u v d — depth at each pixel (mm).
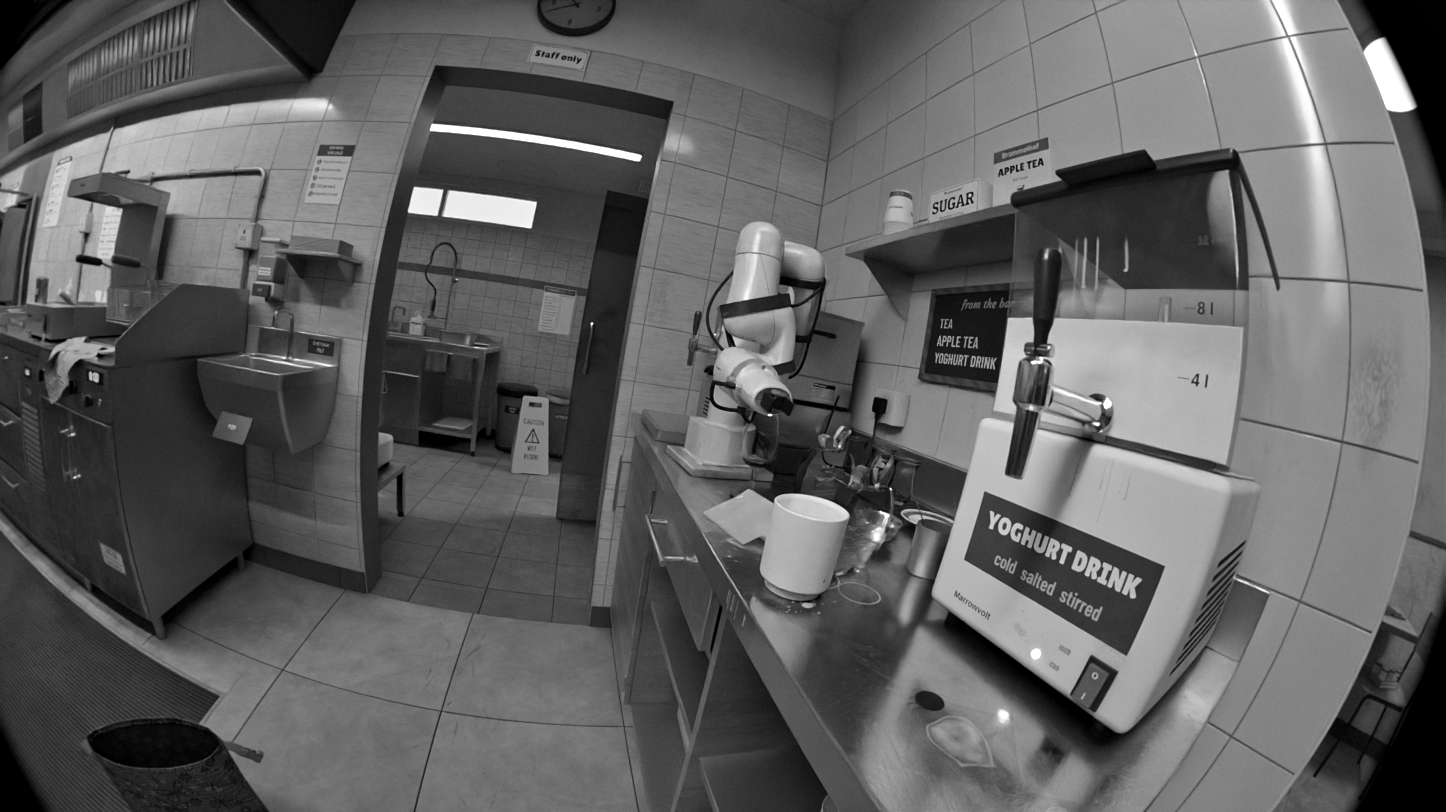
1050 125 633
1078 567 267
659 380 1561
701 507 678
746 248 693
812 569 415
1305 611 149
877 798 184
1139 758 161
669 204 1480
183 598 809
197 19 556
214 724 509
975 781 188
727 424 905
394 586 1490
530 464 3300
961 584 387
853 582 487
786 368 715
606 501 1574
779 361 715
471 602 1566
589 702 1203
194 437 872
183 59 633
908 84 1099
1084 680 222
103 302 702
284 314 1172
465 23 1172
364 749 735
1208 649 270
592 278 2450
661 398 1572
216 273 1048
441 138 2757
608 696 1251
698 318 1239
